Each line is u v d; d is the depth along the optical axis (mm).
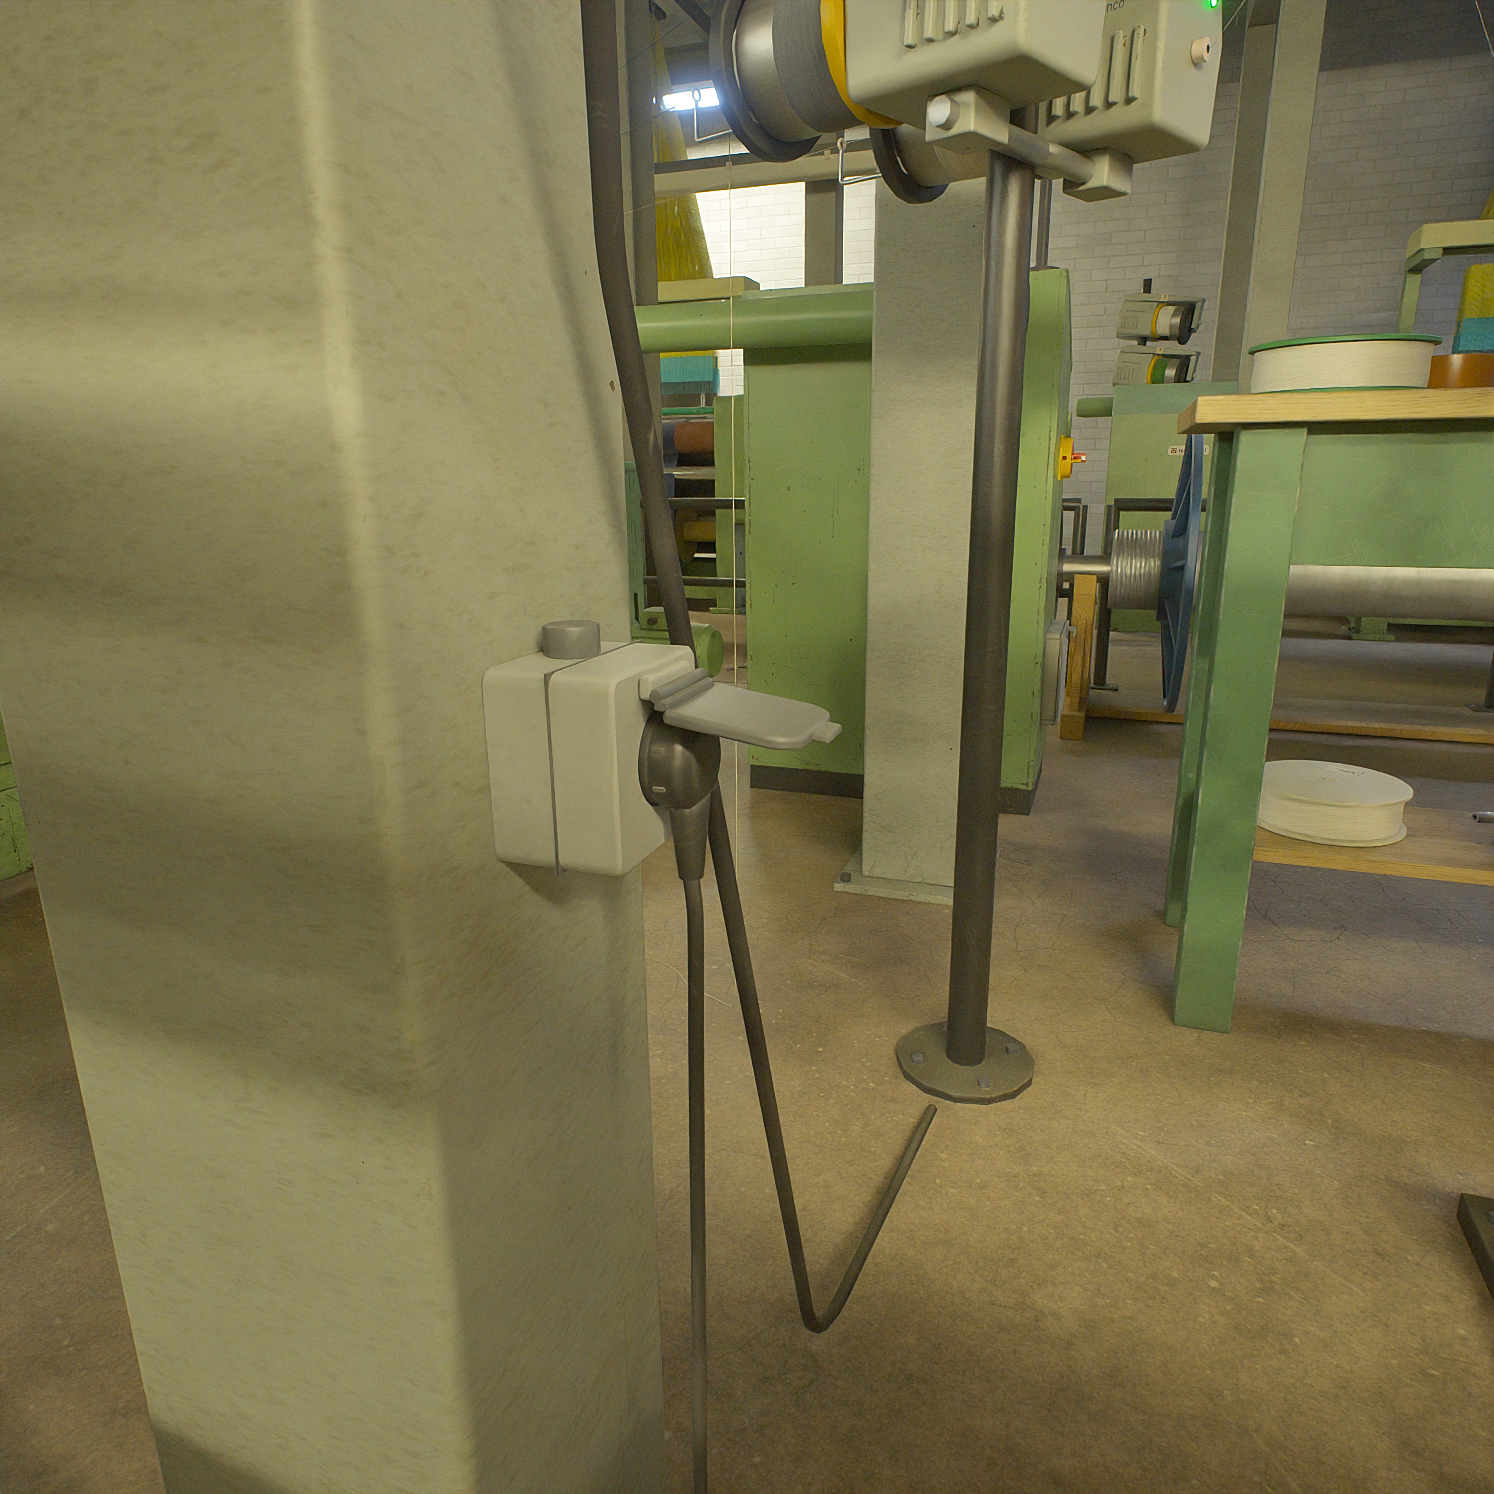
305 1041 365
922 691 1690
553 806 366
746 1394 820
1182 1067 1259
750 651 2281
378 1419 406
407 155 306
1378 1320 885
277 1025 368
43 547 347
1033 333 1923
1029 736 2118
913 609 1660
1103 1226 998
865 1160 1096
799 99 961
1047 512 1995
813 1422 796
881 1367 844
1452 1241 974
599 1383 507
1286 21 3640
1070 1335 873
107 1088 411
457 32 323
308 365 293
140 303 307
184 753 349
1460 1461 760
